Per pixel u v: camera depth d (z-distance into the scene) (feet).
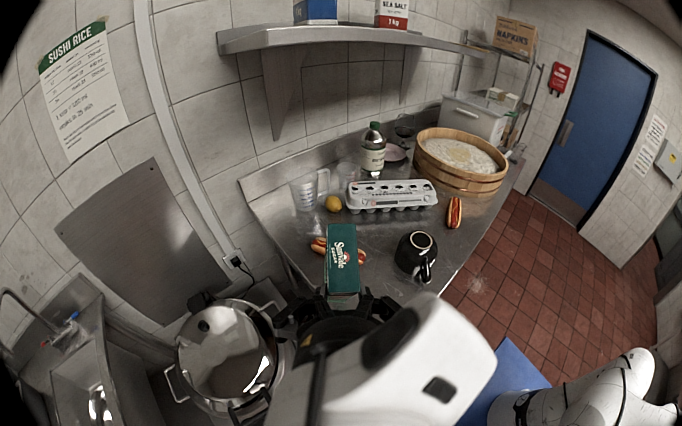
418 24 2.554
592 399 0.339
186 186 1.783
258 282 3.334
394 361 0.233
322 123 2.591
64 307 0.830
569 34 3.111
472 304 4.362
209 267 2.443
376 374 0.228
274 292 3.064
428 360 0.240
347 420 0.193
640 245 3.503
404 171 2.870
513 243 5.616
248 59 1.549
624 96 2.720
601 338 3.007
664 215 2.359
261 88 1.816
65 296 0.849
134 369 1.249
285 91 1.993
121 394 0.811
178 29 0.957
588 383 0.546
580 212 5.817
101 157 0.990
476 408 1.195
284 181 2.588
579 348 3.060
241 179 2.149
